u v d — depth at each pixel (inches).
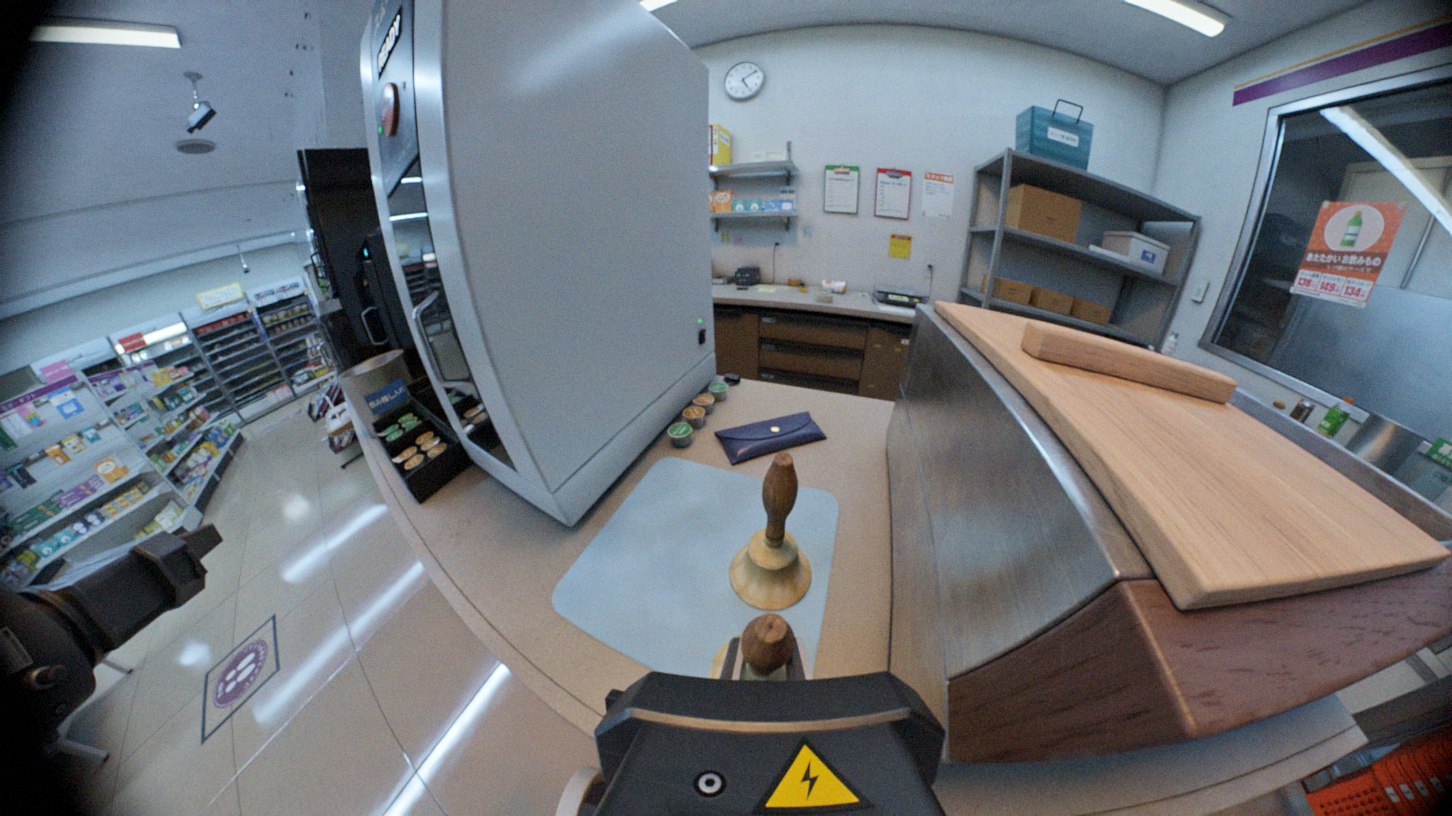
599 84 7.41
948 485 6.80
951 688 3.35
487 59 3.72
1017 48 30.90
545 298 8.57
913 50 40.50
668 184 13.53
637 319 13.80
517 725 15.86
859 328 57.26
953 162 51.62
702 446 17.27
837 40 44.38
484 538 9.90
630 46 7.72
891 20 37.18
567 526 11.46
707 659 7.18
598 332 11.43
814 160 62.50
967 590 4.34
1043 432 3.79
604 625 7.78
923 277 67.73
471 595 7.41
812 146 60.80
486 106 4.40
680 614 8.54
